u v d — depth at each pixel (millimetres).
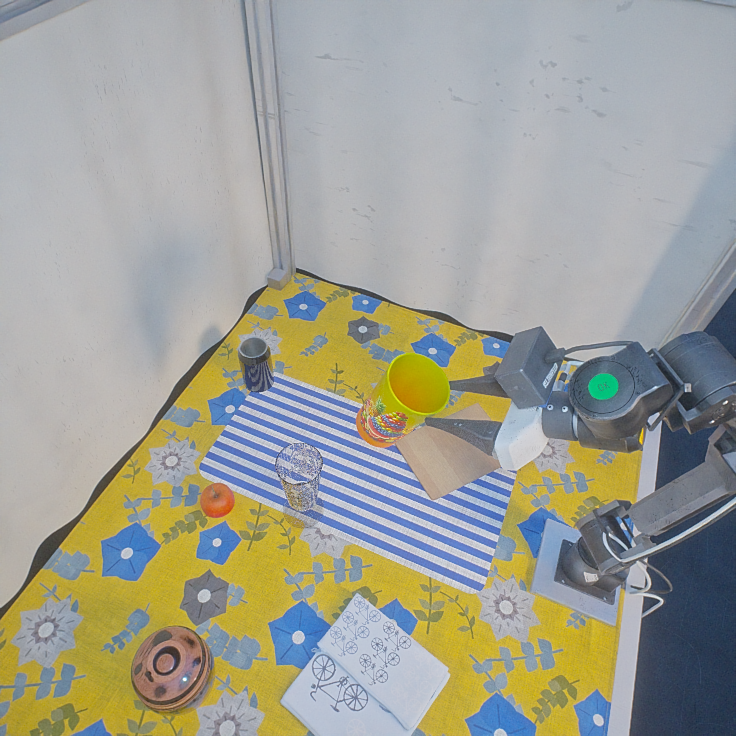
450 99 977
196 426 1130
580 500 1060
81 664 854
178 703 744
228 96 1018
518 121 949
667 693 1603
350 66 1005
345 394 1195
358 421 724
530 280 1188
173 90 869
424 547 989
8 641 870
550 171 1003
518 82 905
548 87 900
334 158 1154
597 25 816
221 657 868
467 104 974
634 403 450
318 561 968
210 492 983
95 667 852
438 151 1053
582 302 1160
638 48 810
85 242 805
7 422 776
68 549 964
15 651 862
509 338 1560
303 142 1157
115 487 1039
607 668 880
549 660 884
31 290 760
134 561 955
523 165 1006
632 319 1153
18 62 622
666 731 1544
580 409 471
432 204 1141
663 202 958
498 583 956
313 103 1082
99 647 870
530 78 895
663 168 918
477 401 1197
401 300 1361
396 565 969
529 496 1061
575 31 833
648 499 812
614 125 897
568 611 932
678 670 1642
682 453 2113
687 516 783
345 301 1372
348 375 1228
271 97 1047
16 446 810
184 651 765
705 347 492
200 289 1135
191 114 924
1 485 834
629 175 940
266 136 1119
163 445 1099
